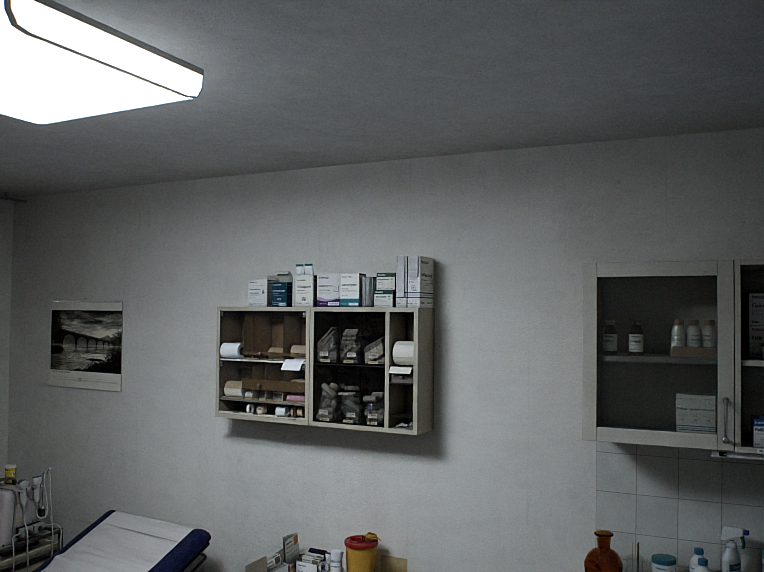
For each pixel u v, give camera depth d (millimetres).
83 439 3994
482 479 2971
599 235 2802
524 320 2920
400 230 3180
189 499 3644
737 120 2472
